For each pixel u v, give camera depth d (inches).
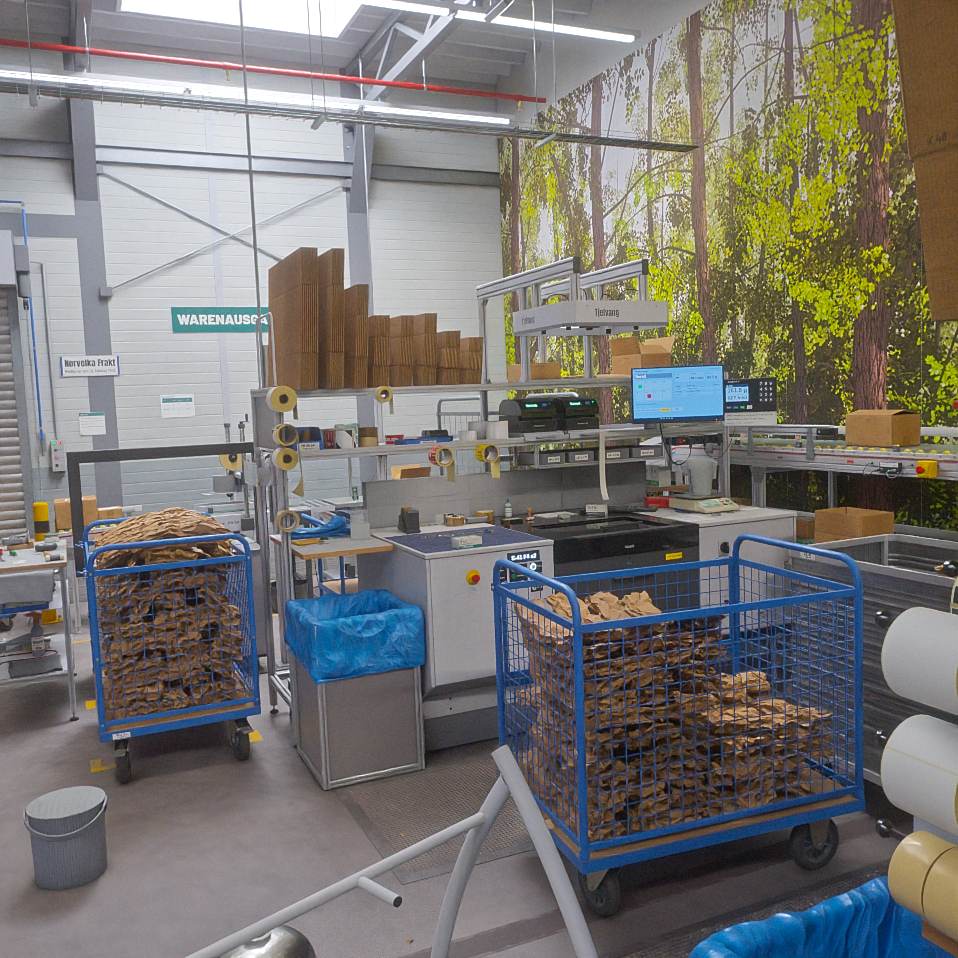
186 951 113.12
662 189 281.58
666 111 276.99
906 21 44.07
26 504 312.96
